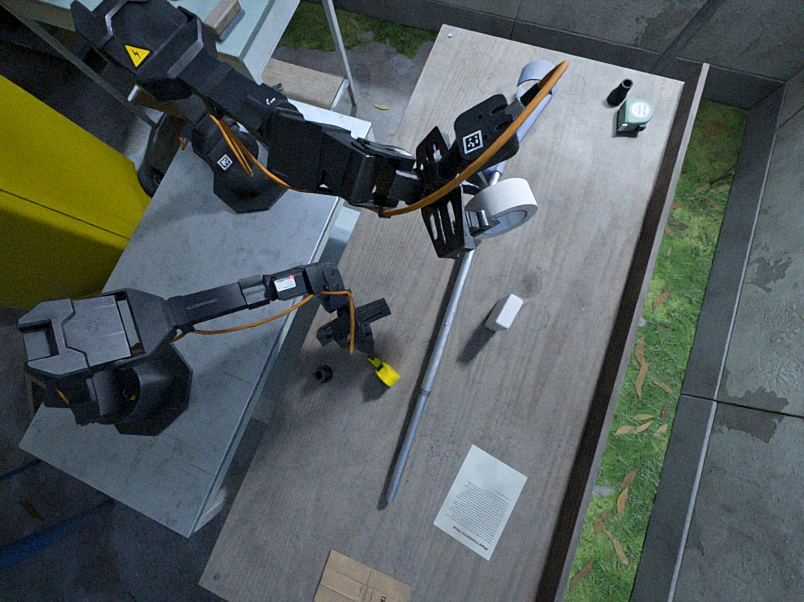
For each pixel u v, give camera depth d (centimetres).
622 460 128.4
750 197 133.6
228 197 72.4
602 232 67.0
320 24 182.2
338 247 122.5
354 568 58.4
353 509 60.7
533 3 145.3
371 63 175.8
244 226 71.7
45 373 31.3
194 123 51.4
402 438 62.4
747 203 133.9
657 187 66.7
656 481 126.8
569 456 59.5
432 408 63.0
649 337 137.3
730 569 93.4
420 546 58.6
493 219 35.8
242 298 44.2
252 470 63.5
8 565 109.2
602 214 67.7
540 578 56.2
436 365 61.1
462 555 57.8
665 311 138.8
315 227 70.2
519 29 157.5
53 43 129.3
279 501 62.0
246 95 29.3
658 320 138.3
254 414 122.9
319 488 61.9
